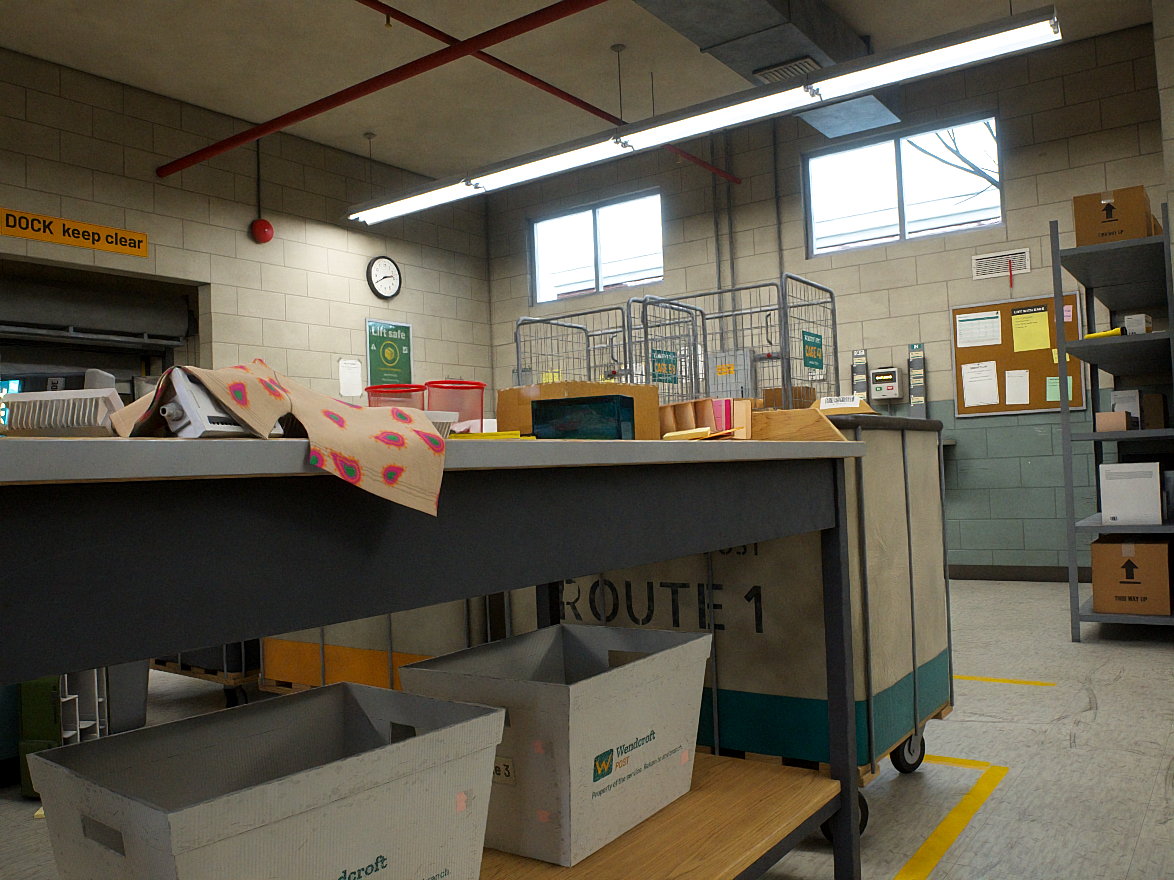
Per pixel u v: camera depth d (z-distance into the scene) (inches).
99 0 191.25
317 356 277.92
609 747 58.98
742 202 283.36
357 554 33.33
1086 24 220.66
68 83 220.93
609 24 214.16
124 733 47.22
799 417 73.83
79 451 23.99
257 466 28.32
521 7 204.44
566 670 76.20
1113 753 99.09
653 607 86.35
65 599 25.05
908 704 84.71
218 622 28.76
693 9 179.34
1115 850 74.74
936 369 250.48
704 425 68.55
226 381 28.58
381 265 298.44
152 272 236.81
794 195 273.67
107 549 26.07
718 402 70.98
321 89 242.76
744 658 81.22
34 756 43.34
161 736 48.63
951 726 112.73
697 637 70.15
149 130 237.55
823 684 77.18
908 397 254.86
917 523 88.96
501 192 338.53
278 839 39.31
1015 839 78.25
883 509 81.05
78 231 221.60
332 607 32.32
